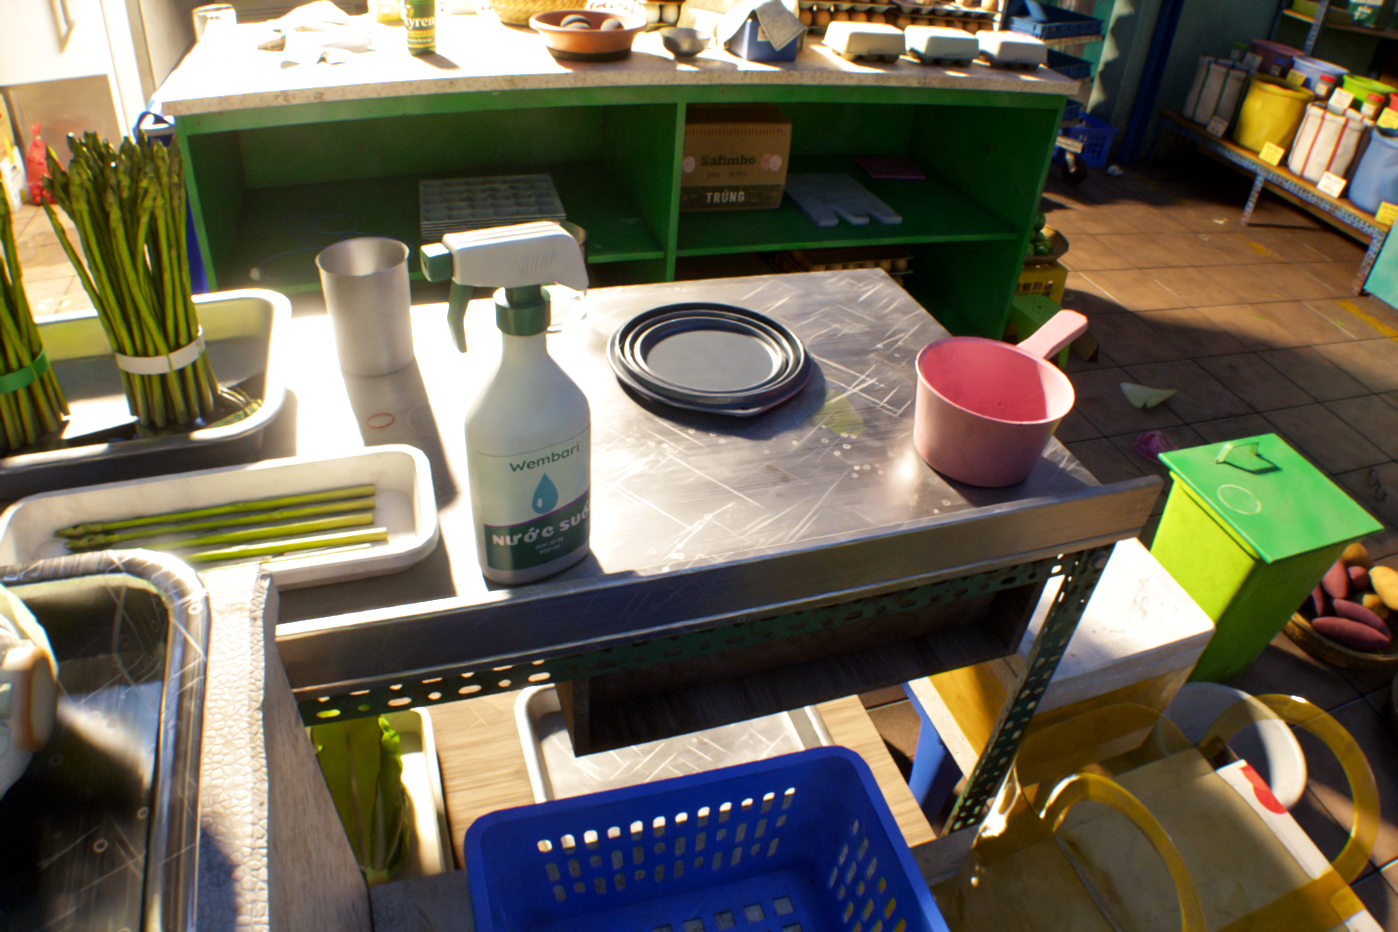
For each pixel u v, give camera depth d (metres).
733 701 0.785
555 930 0.609
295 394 0.809
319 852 0.466
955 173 2.432
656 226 1.981
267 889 0.304
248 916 0.290
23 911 0.276
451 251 0.490
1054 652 0.848
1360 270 3.242
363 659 0.555
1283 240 3.675
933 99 1.888
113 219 0.618
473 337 0.908
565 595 0.576
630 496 0.730
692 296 1.010
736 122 2.021
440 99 1.581
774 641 0.788
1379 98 3.339
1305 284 3.293
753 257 2.398
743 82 1.726
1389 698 1.615
